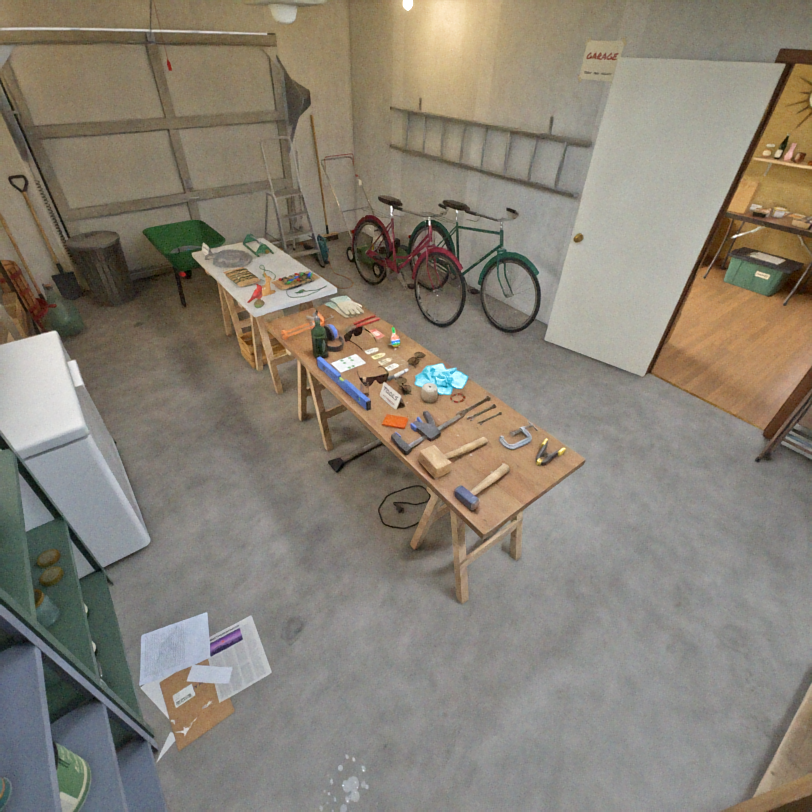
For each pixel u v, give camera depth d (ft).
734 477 8.985
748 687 6.030
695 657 6.312
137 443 9.399
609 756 5.414
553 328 12.554
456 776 5.237
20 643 3.470
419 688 5.944
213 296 14.781
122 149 13.602
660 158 9.115
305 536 7.733
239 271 10.201
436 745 5.464
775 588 7.147
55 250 13.916
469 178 13.984
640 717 5.734
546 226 12.447
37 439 5.493
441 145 14.158
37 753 2.941
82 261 13.133
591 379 11.518
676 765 5.359
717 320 14.200
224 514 8.049
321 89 16.254
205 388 10.910
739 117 8.088
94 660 4.615
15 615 3.410
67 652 4.003
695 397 11.022
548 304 13.395
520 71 11.346
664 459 9.338
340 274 16.314
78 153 13.025
